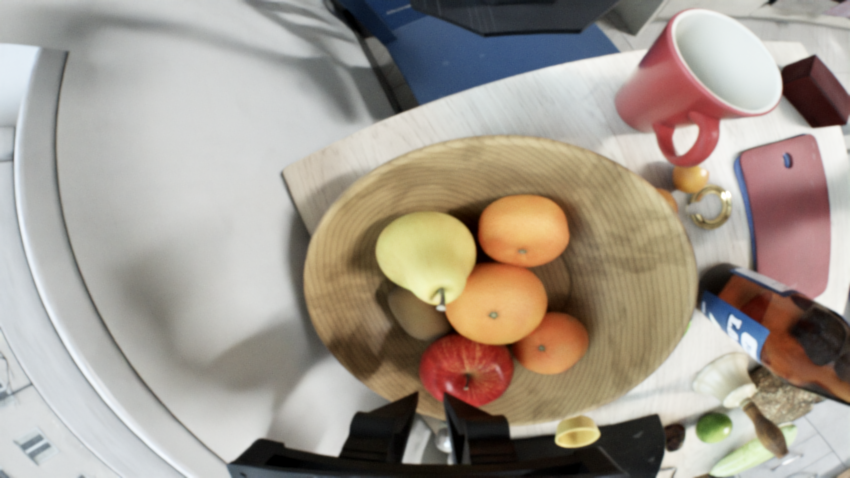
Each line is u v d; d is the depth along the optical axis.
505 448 0.090
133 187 0.138
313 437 0.193
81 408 0.093
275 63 0.334
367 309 0.246
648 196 0.133
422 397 0.228
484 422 0.106
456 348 0.193
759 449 0.151
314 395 0.222
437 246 0.157
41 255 0.070
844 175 0.106
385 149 0.244
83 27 0.065
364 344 0.239
